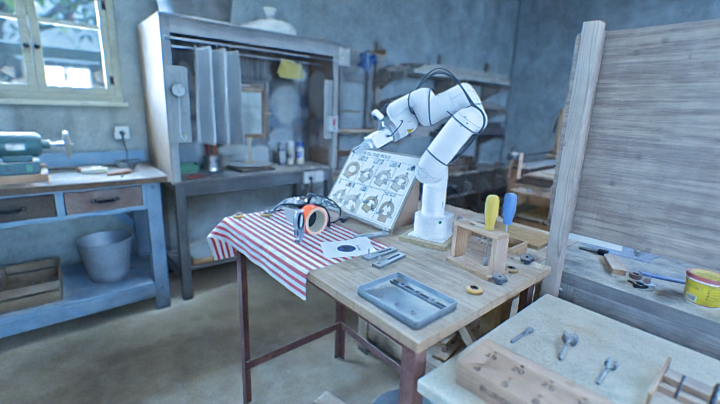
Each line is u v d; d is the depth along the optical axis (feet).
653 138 3.344
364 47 12.731
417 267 3.586
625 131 3.498
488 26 17.160
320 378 6.170
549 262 3.987
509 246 5.064
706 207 3.129
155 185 7.473
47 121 7.732
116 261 7.702
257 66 9.805
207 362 6.444
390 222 4.547
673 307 3.347
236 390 5.841
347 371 6.358
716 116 3.015
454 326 2.676
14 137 6.294
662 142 3.299
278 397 5.735
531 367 2.378
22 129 7.506
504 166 17.247
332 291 3.125
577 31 16.164
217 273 9.810
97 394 5.655
